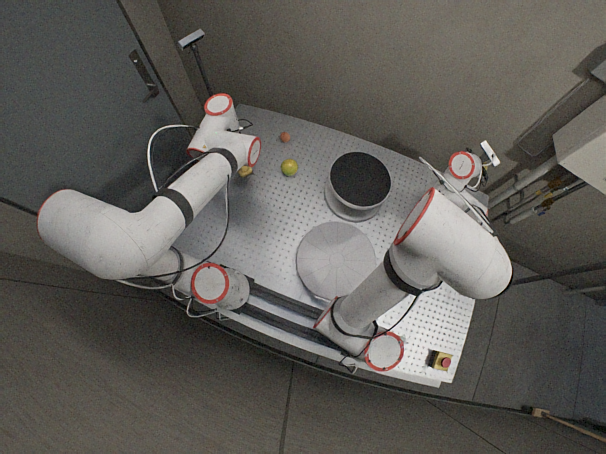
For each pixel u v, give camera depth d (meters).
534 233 1.305
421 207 0.375
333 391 1.033
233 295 0.739
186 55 1.094
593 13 0.340
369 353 0.619
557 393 1.373
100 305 0.742
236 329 1.599
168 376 0.552
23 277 0.521
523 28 0.467
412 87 0.877
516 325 1.591
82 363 0.376
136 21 0.752
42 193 0.679
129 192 1.201
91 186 0.922
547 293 1.669
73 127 0.721
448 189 0.662
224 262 0.948
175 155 1.499
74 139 0.747
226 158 0.517
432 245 0.347
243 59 1.043
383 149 1.121
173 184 0.410
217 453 0.337
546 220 1.138
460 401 1.355
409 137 1.153
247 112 1.178
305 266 0.862
